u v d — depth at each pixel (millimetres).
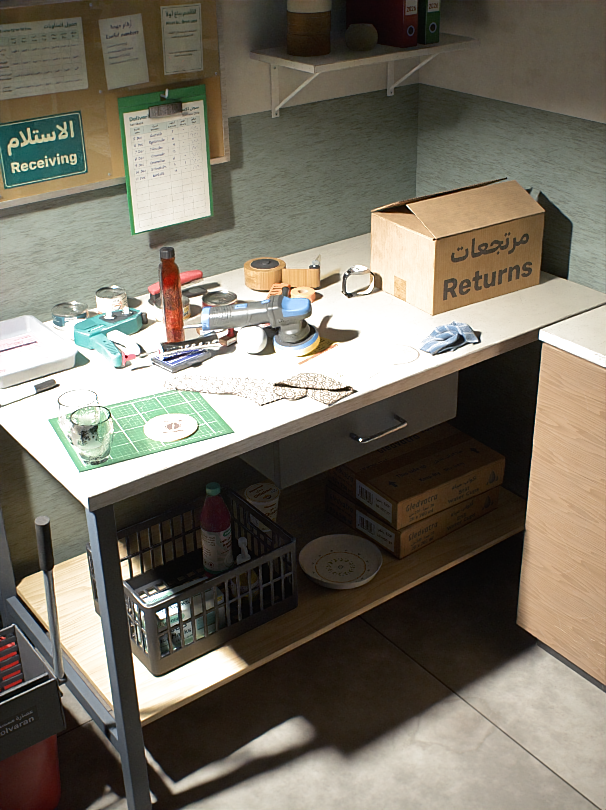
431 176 2964
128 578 2639
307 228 2845
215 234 2671
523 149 2660
